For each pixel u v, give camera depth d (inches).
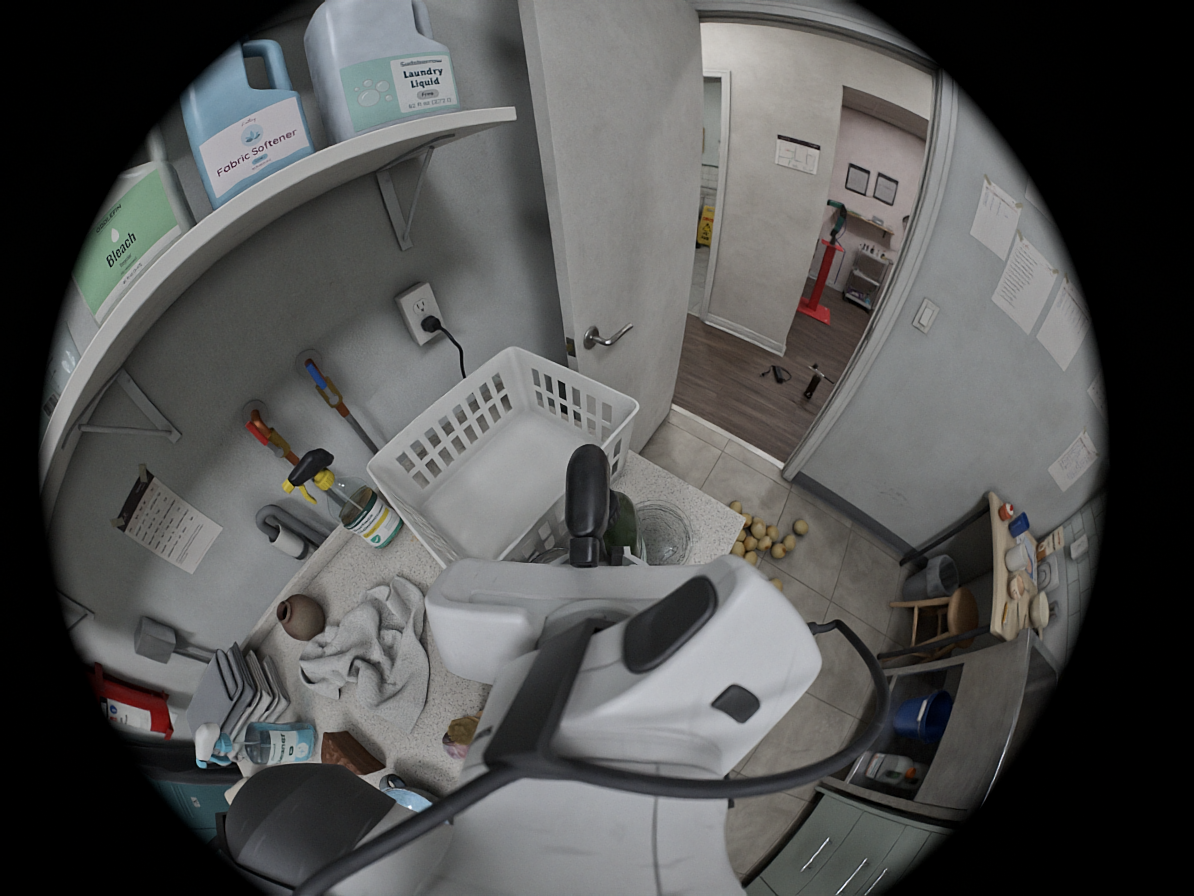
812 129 31.57
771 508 57.09
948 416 25.42
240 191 4.26
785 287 69.31
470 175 18.09
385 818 2.09
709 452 66.50
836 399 40.86
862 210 78.50
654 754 2.12
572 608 5.42
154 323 5.64
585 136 15.82
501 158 18.78
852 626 39.89
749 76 28.90
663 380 58.20
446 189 17.56
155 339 6.15
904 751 16.69
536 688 2.75
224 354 11.11
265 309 12.36
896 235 73.04
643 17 8.47
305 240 12.17
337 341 18.04
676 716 2.47
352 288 16.88
